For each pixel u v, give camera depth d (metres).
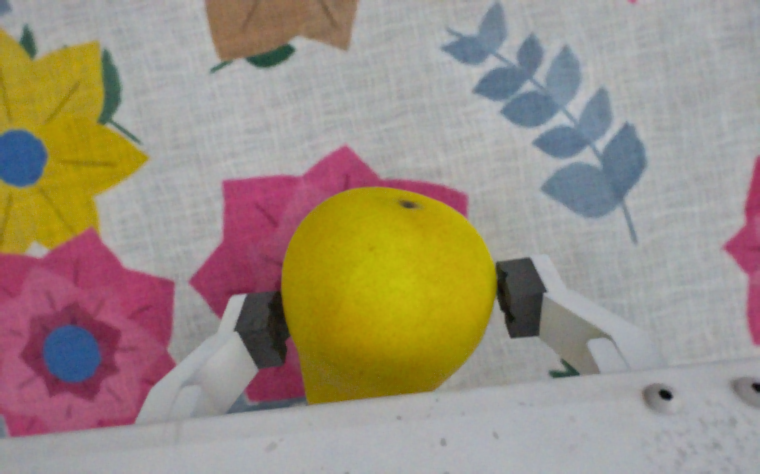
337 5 0.158
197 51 0.161
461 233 0.115
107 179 0.167
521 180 0.161
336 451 0.075
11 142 0.167
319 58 0.160
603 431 0.070
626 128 0.158
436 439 0.074
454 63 0.158
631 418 0.071
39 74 0.165
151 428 0.086
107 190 0.168
